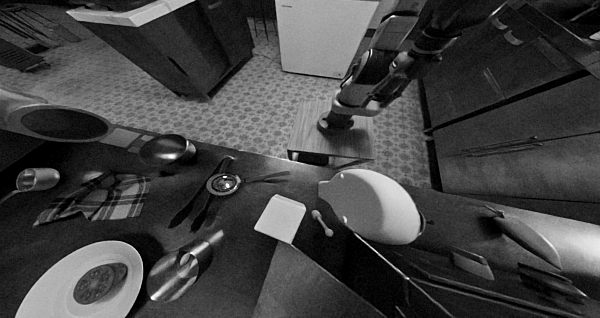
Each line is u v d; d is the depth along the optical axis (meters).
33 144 0.307
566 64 0.634
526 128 0.696
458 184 0.896
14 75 1.935
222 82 1.834
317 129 0.540
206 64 1.380
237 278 0.222
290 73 1.928
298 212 0.184
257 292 0.213
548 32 0.731
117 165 0.322
